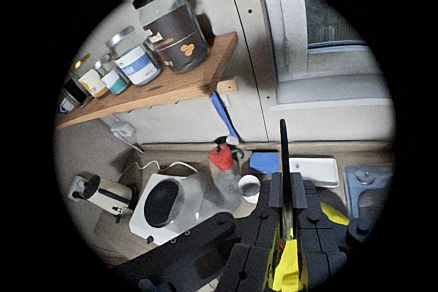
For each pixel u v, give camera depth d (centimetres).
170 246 5.7
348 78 44.0
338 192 47.0
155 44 22.8
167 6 30.9
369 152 50.1
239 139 68.5
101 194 60.2
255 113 53.2
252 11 28.9
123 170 98.2
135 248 58.8
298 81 51.1
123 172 89.4
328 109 44.3
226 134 67.6
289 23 36.6
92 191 57.7
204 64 25.8
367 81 40.5
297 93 47.7
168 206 57.0
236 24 31.9
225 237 6.2
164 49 22.8
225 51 26.8
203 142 78.2
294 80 52.1
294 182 8.6
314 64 43.8
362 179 45.3
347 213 42.2
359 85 40.8
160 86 26.9
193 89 22.2
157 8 31.5
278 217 6.9
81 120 40.8
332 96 42.0
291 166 58.3
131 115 72.9
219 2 28.7
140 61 26.9
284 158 9.5
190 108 59.0
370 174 43.6
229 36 31.5
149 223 56.2
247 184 58.6
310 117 48.7
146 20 34.4
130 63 26.3
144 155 95.4
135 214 61.6
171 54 23.3
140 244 59.4
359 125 45.6
